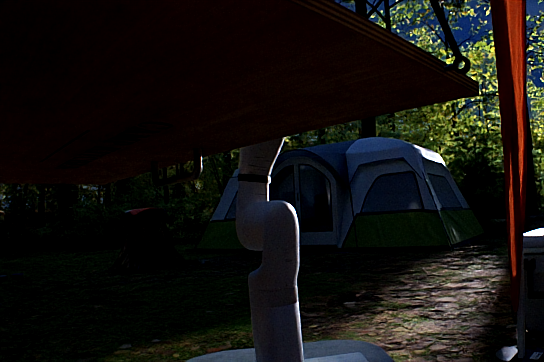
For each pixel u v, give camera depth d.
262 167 0.787
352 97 0.327
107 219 12.225
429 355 1.757
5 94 0.212
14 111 0.247
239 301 3.137
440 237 6.588
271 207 0.742
